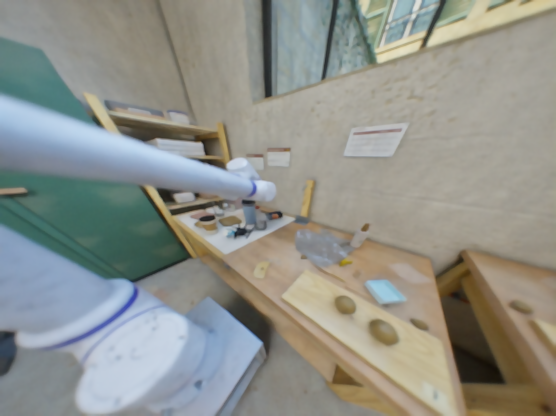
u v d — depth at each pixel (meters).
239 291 1.002
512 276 0.440
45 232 0.709
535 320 0.303
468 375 0.716
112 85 0.929
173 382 0.270
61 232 0.747
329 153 0.726
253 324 0.909
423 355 0.325
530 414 0.248
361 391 0.415
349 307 0.385
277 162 0.962
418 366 0.307
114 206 0.849
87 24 0.786
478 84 0.390
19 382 0.652
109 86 0.923
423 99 0.460
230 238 0.797
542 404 0.243
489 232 0.516
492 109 0.395
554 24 0.303
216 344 0.420
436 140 0.486
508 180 0.437
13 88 0.513
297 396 0.637
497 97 0.382
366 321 0.390
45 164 0.133
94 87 0.886
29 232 0.675
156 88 1.072
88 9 0.770
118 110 0.746
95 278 0.291
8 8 0.644
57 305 0.235
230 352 0.432
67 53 0.781
